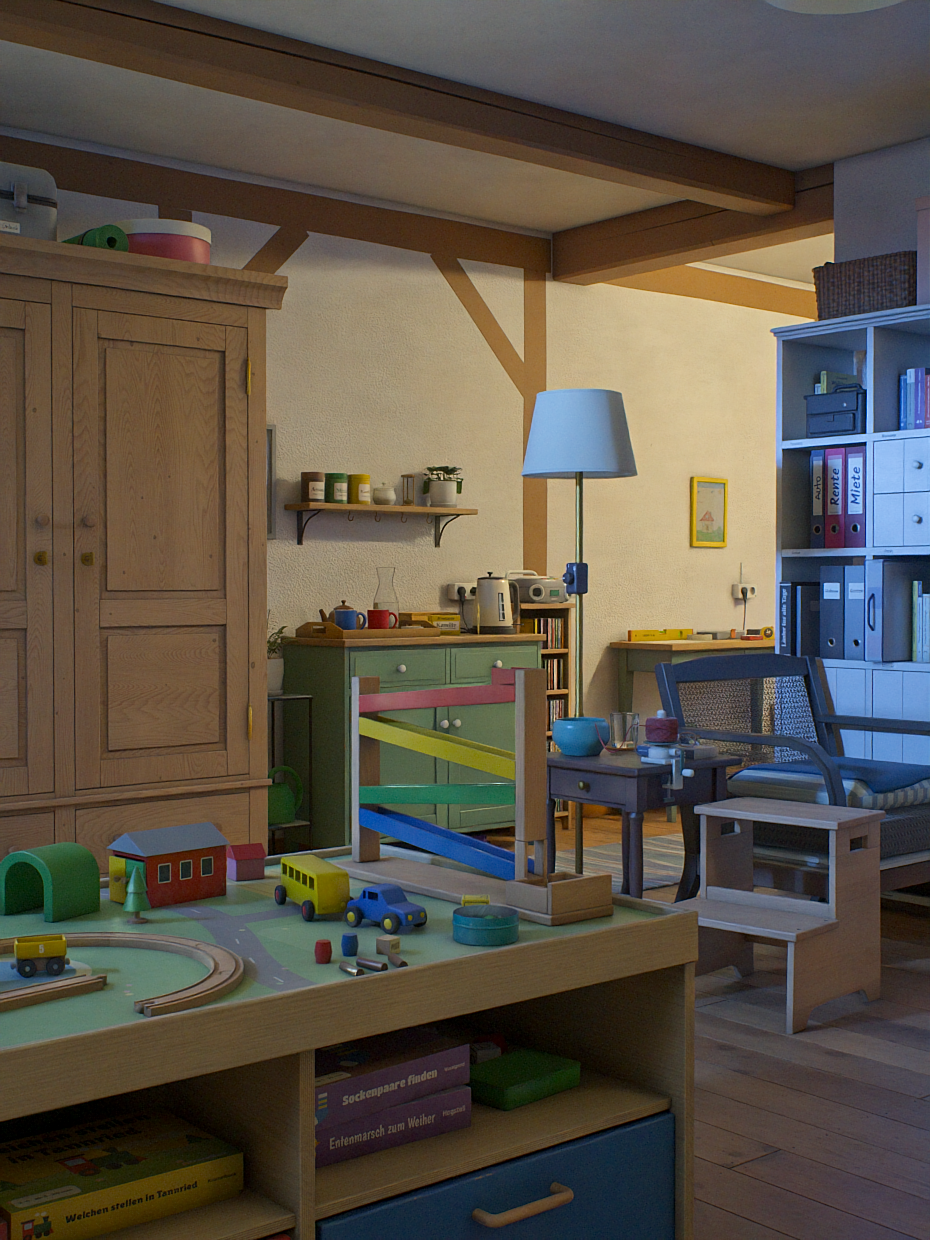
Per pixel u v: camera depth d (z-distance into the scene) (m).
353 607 5.986
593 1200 2.194
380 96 4.445
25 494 4.506
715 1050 3.396
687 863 4.471
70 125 5.058
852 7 2.828
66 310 4.572
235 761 4.966
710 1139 2.851
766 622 7.567
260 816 5.029
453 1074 2.181
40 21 3.786
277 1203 1.912
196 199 5.518
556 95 4.752
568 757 4.087
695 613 7.238
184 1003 1.810
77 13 3.846
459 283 6.296
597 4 4.006
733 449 7.391
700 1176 2.674
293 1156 1.883
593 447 4.307
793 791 4.273
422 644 5.665
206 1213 1.882
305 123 5.039
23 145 5.104
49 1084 1.642
